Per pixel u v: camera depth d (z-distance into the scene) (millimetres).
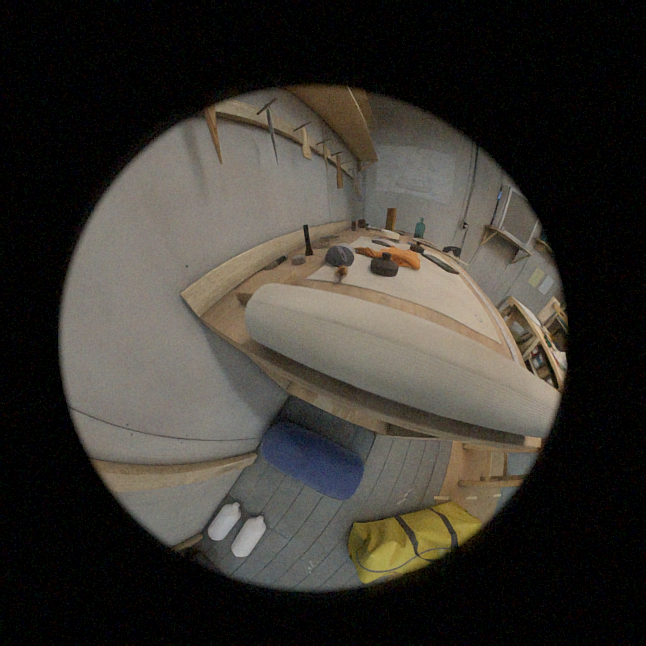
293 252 419
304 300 93
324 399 681
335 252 268
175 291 174
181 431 222
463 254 803
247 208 224
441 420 76
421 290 202
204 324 263
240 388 444
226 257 251
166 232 107
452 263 336
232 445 451
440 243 919
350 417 600
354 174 467
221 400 366
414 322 68
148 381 146
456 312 157
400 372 63
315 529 294
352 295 204
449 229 729
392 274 232
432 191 535
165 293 155
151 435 132
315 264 309
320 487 388
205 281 215
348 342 74
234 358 386
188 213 122
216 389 340
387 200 896
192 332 238
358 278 239
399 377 64
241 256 269
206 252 201
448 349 54
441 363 53
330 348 80
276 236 357
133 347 112
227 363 364
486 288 804
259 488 493
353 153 414
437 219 741
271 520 334
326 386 119
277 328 96
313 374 128
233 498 414
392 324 70
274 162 179
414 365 59
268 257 348
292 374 131
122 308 81
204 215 152
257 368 511
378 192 865
